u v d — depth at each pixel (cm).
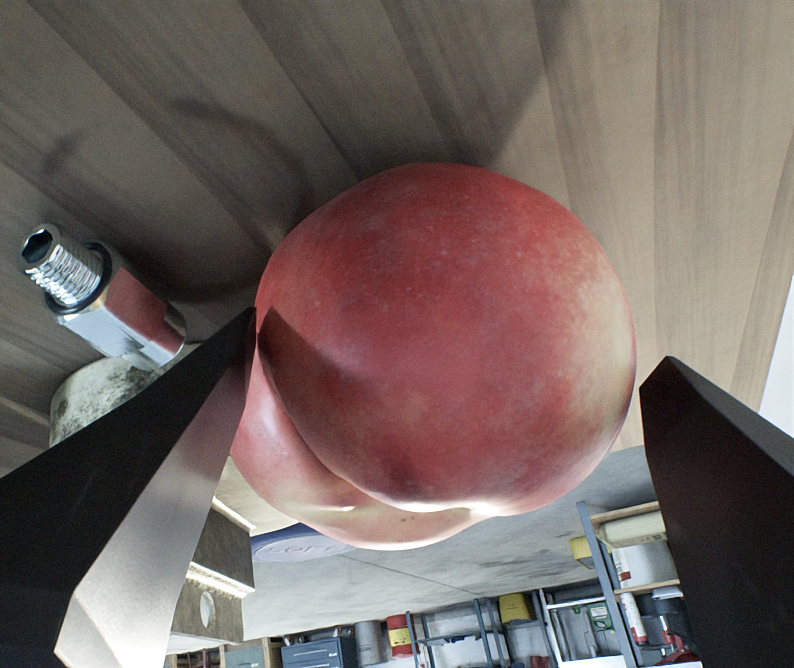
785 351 79.7
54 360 19.9
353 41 11.2
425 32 11.2
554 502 297.0
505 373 10.1
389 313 10.1
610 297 10.9
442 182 10.9
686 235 17.5
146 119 12.2
